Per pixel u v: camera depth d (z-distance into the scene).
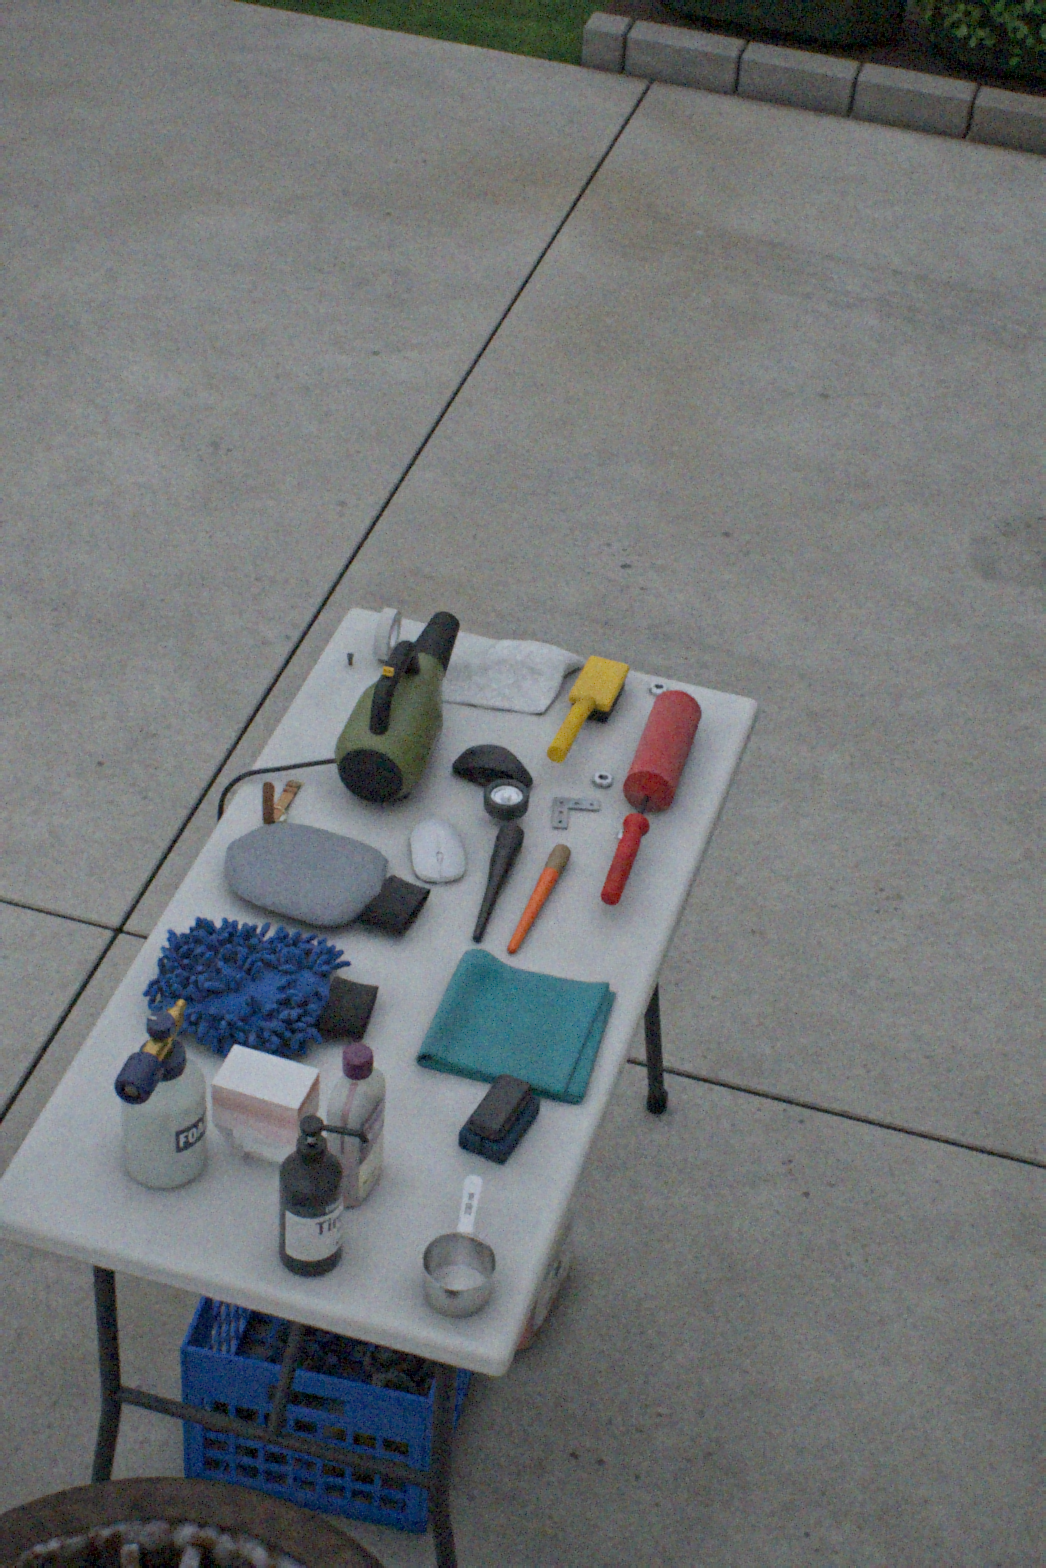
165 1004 3.161
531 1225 2.987
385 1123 3.090
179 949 3.249
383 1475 3.205
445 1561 3.275
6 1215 2.946
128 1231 2.939
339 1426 3.423
